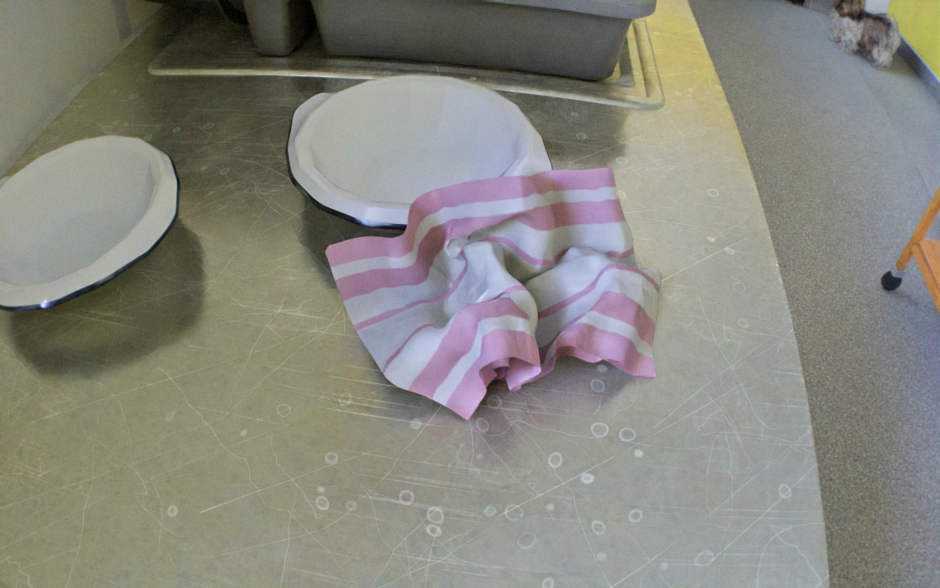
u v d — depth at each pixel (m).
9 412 0.313
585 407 0.331
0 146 0.461
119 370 0.338
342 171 0.435
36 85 0.493
